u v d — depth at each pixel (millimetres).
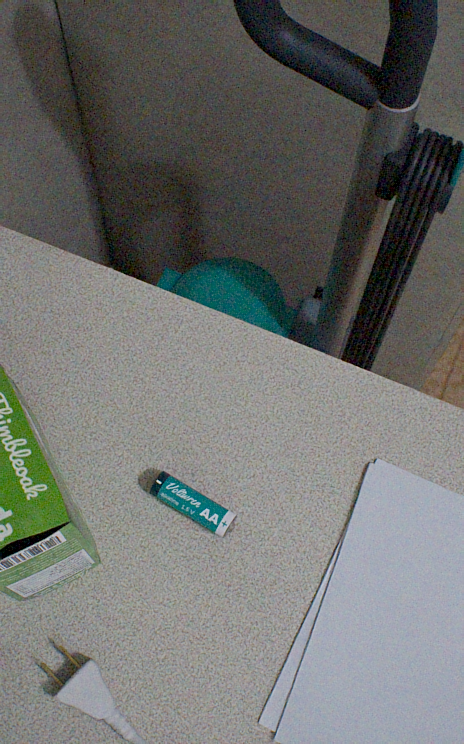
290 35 553
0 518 384
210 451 514
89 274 552
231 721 462
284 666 471
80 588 486
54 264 555
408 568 488
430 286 1095
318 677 467
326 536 497
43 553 400
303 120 907
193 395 525
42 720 461
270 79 869
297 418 521
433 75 771
